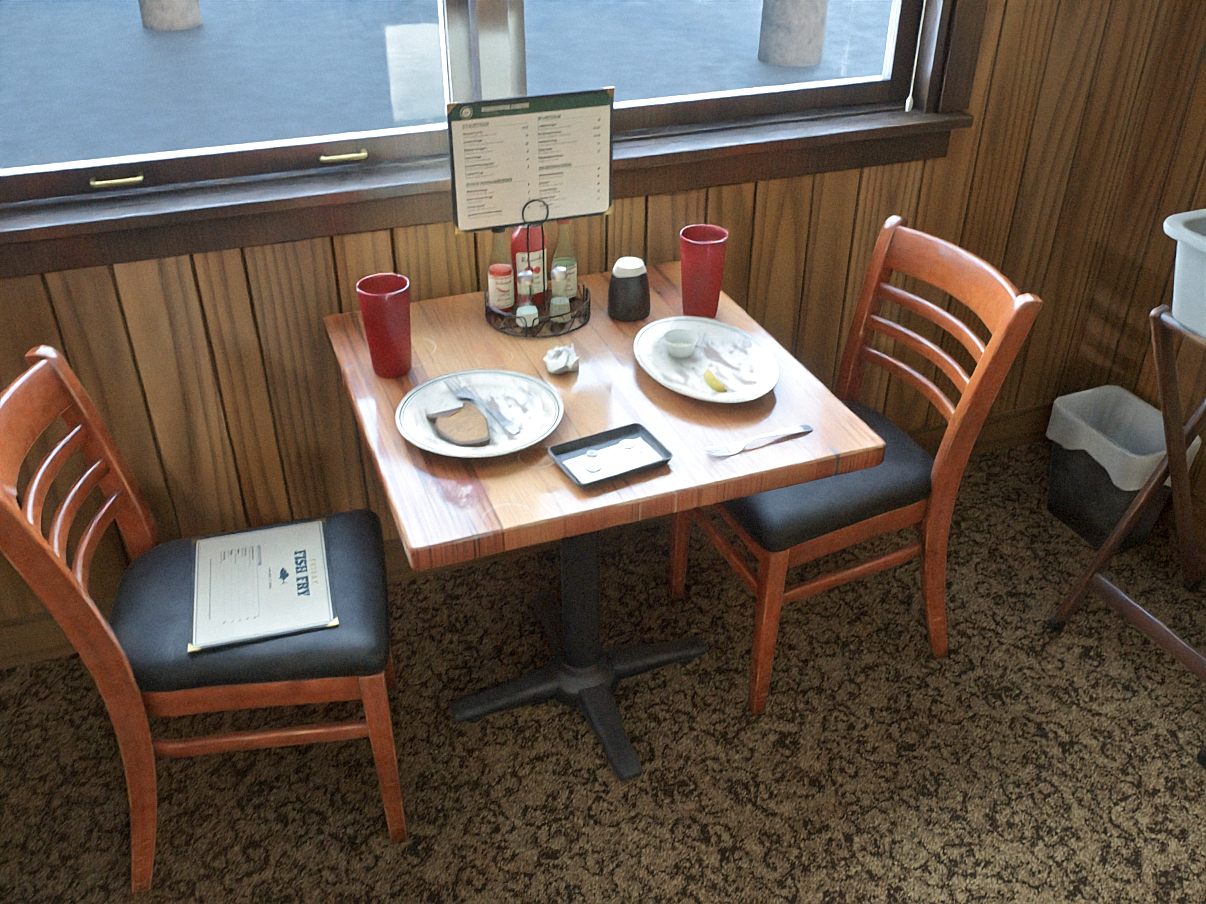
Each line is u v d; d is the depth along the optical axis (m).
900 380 2.851
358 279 2.212
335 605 1.847
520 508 1.611
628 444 1.739
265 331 2.203
